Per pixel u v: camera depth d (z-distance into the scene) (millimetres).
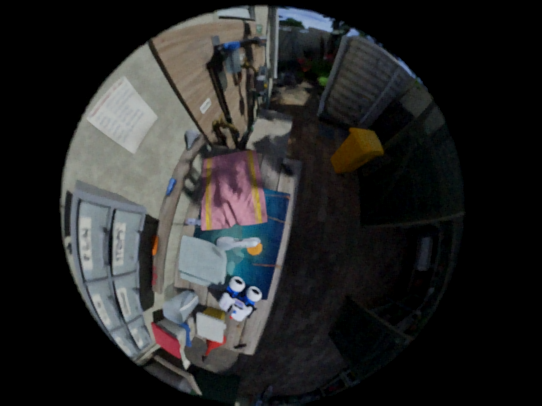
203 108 379
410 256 1029
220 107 492
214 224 454
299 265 1143
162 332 180
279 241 437
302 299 1057
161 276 301
